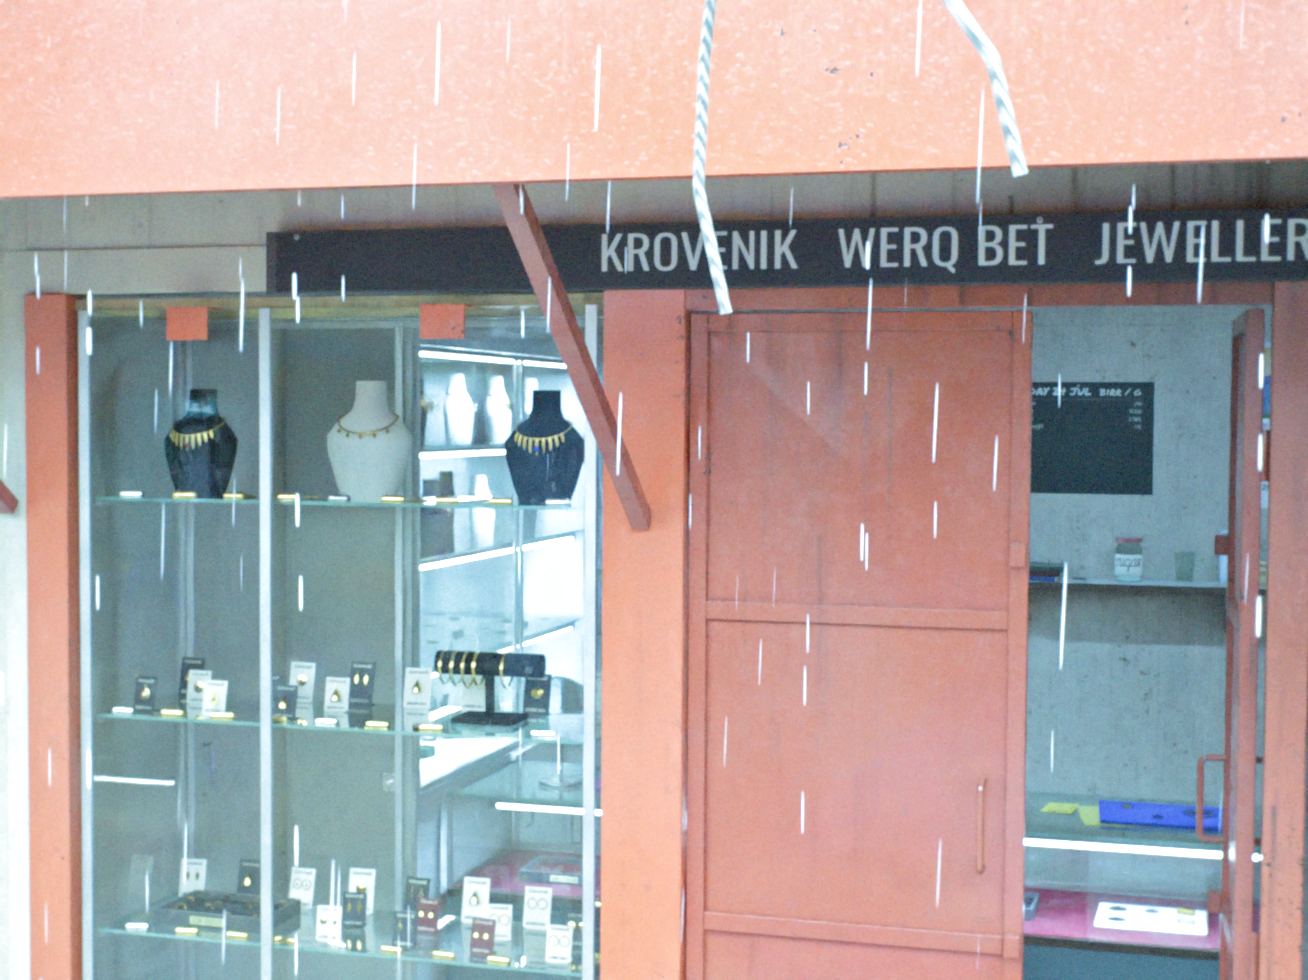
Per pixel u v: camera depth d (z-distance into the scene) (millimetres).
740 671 3035
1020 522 2891
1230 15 2077
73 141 2490
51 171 2501
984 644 2924
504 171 2322
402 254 3119
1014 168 1045
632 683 3056
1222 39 2080
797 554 2999
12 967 3423
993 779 2929
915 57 2176
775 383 2998
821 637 2996
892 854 2975
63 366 3329
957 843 2947
